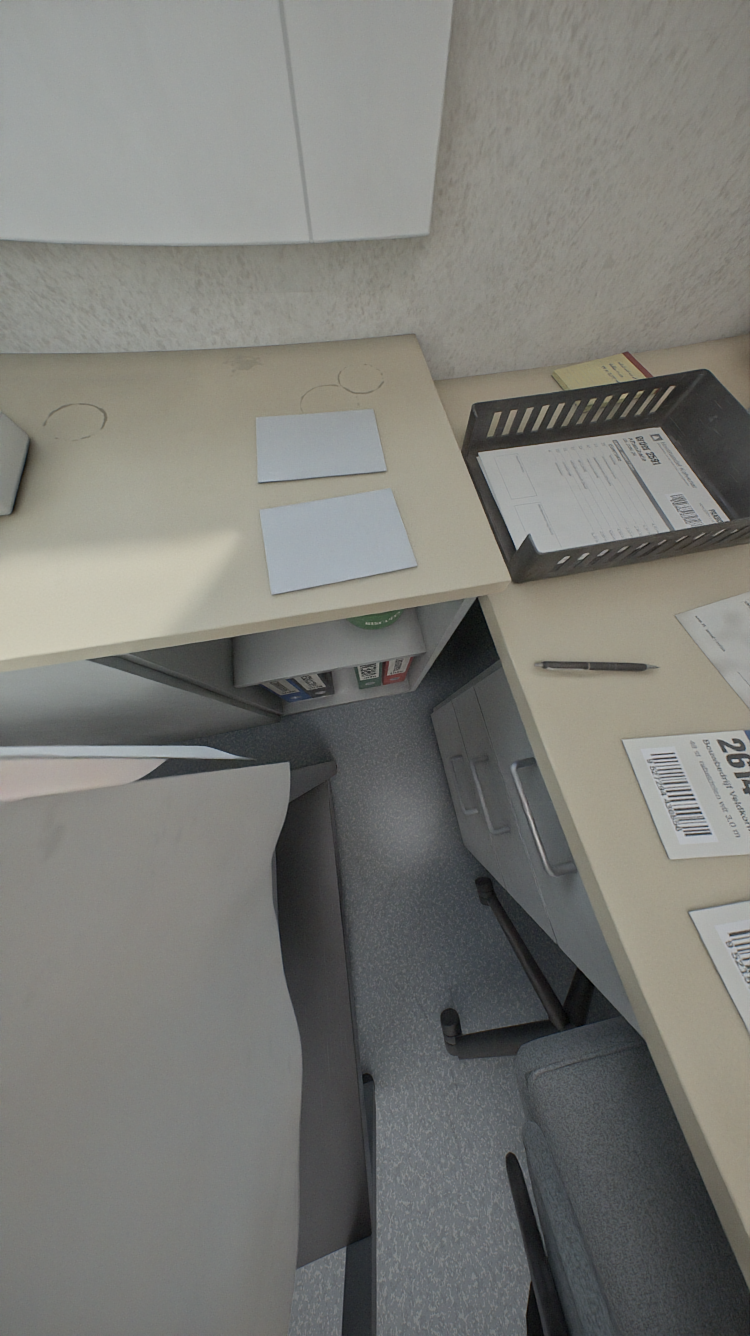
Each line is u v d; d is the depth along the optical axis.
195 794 0.150
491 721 0.496
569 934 0.384
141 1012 0.132
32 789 0.207
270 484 0.343
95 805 0.098
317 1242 0.516
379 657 0.650
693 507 0.410
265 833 0.246
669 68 0.334
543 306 0.465
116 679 0.375
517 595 0.367
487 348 0.495
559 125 0.341
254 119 0.279
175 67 0.260
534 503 0.409
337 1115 0.557
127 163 0.287
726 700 0.325
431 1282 0.653
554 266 0.430
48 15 0.243
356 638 0.665
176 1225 0.127
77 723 0.524
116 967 0.114
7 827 0.077
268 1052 0.204
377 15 0.258
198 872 0.156
